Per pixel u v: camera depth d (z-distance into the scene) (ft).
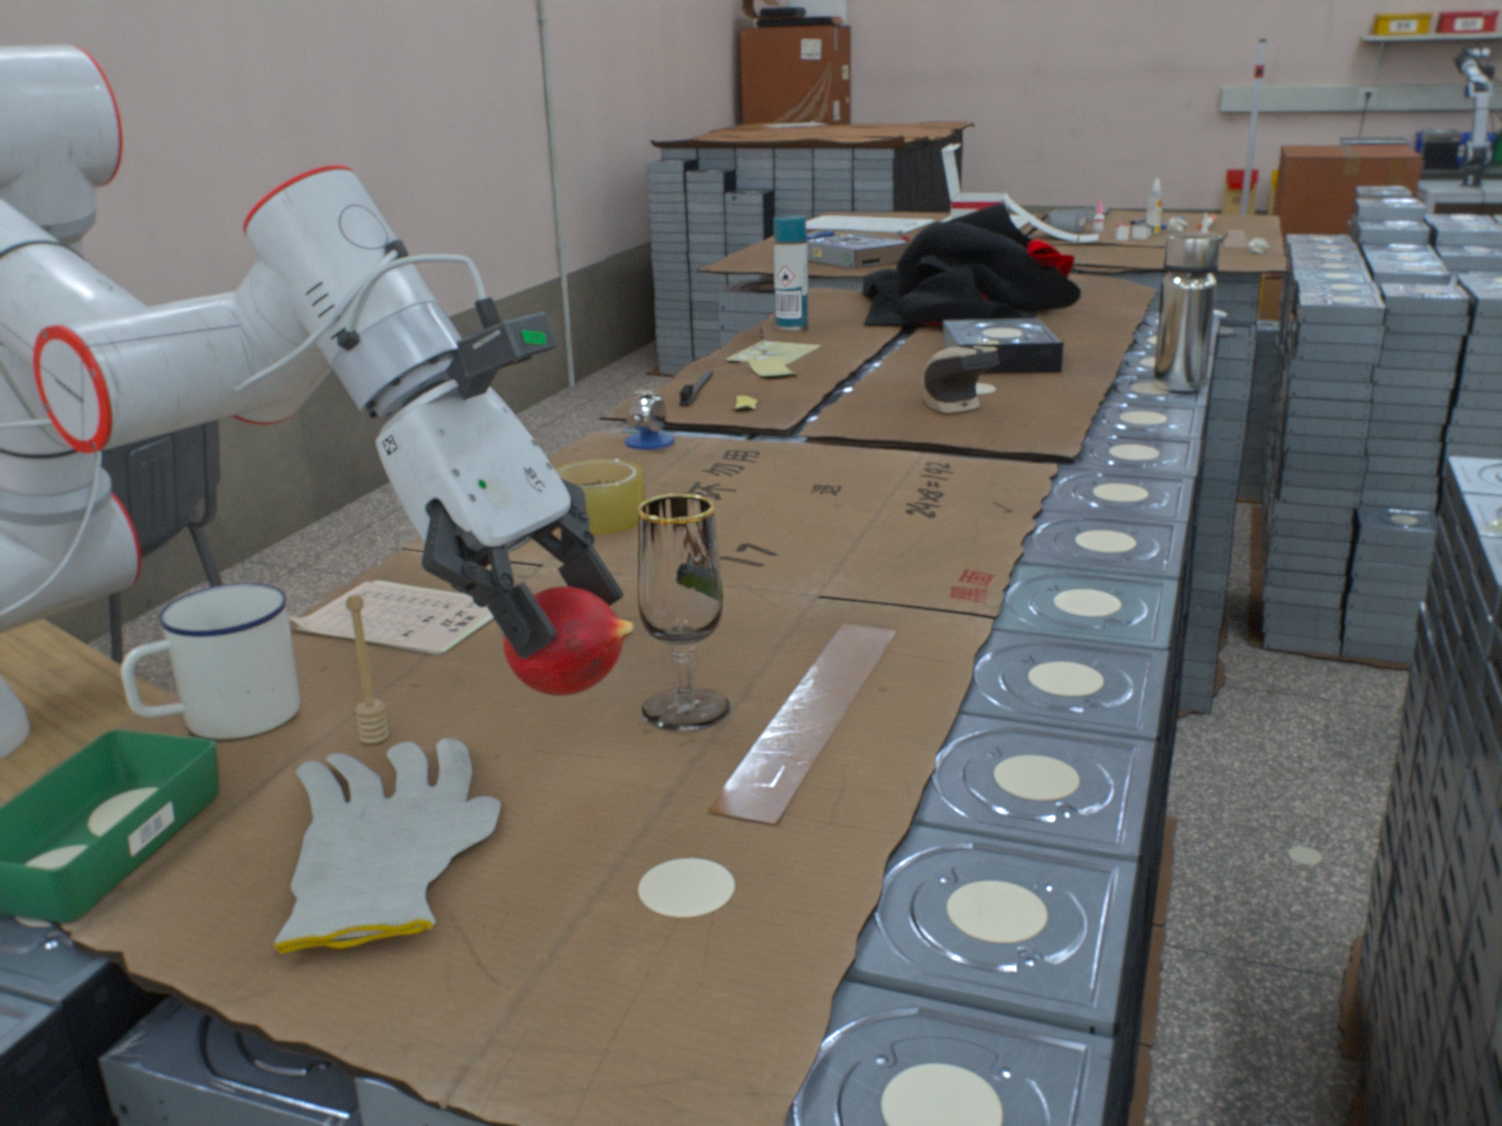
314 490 13.969
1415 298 9.689
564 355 18.933
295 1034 2.175
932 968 2.324
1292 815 8.376
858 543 4.176
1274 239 9.467
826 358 6.448
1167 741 4.909
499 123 16.690
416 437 2.615
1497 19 20.723
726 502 4.574
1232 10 21.931
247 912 2.491
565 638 2.675
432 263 15.616
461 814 2.727
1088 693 3.239
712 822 2.726
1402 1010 5.404
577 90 18.523
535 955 2.346
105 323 2.617
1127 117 23.066
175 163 11.710
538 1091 2.042
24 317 2.707
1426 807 5.385
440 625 3.654
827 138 19.387
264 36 12.593
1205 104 22.571
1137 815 2.739
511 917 2.452
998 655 3.467
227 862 2.642
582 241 19.131
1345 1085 6.256
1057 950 2.348
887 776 2.874
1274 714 9.592
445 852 2.583
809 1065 2.086
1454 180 19.905
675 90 21.657
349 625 3.671
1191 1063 6.416
